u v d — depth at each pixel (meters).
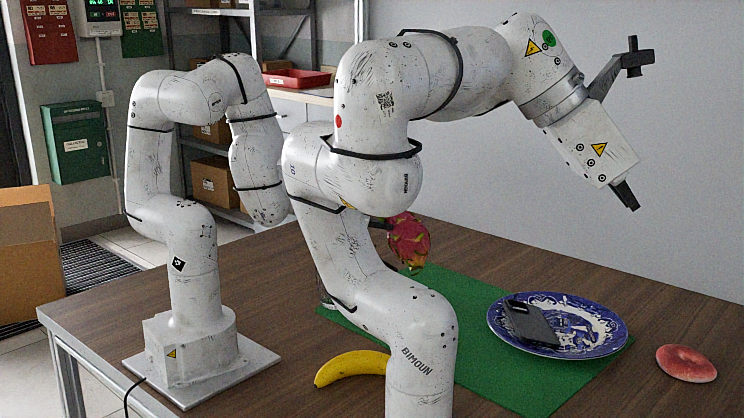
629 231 1.437
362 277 0.759
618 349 1.103
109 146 3.634
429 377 0.705
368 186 0.580
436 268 1.475
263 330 1.213
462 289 1.372
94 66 3.471
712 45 1.236
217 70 0.978
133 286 1.392
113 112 3.606
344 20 3.294
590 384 1.050
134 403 1.098
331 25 3.366
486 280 1.424
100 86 3.520
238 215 3.707
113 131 3.631
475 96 0.643
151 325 1.060
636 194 1.406
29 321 2.725
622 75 1.364
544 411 0.975
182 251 0.993
